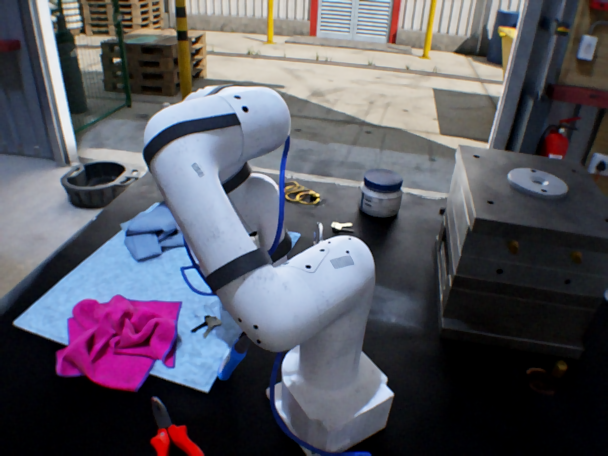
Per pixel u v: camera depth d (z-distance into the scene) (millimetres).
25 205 2801
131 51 4755
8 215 2689
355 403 554
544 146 2460
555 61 2349
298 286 424
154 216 983
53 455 541
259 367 690
